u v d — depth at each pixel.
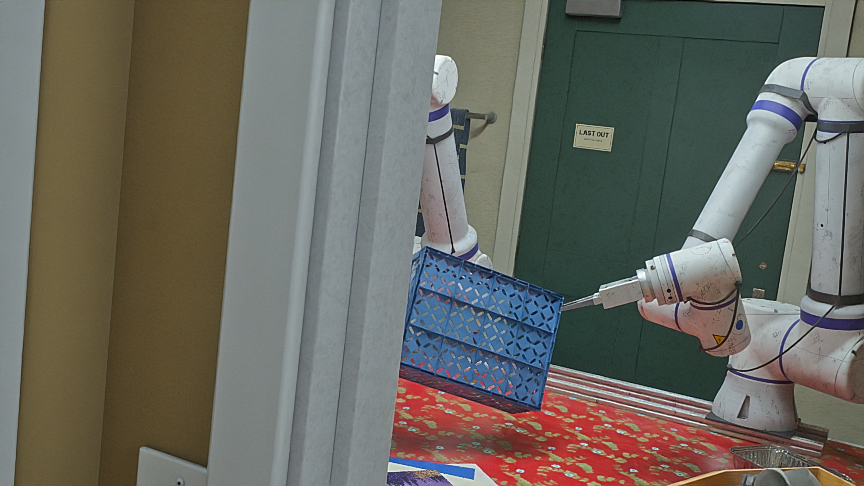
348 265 0.525
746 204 2.044
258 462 0.515
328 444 0.537
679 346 3.524
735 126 3.386
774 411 2.232
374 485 0.596
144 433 0.571
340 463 0.541
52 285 0.534
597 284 3.650
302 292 0.503
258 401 0.512
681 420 2.326
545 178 3.721
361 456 0.549
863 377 2.064
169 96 0.546
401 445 1.942
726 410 2.276
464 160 3.813
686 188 3.478
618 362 3.630
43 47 0.503
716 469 2.023
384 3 0.510
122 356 0.575
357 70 0.501
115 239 0.571
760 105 2.083
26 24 0.475
